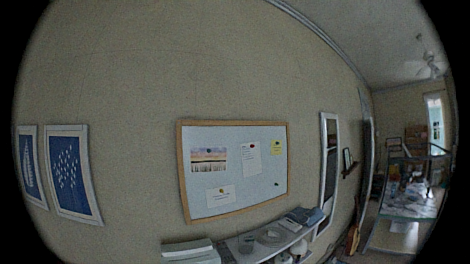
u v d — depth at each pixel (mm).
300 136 747
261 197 579
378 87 2484
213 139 508
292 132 717
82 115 287
